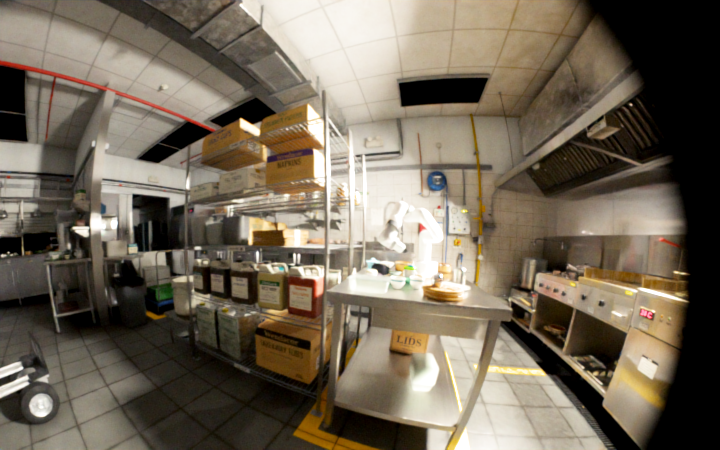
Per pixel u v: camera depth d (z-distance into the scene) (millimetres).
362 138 3403
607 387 397
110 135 3032
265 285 1253
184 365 1578
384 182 3327
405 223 3234
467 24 940
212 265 1511
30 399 597
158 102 2455
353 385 1080
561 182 1440
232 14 1038
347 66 1960
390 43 1484
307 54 1813
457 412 740
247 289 1326
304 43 1645
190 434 908
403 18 1131
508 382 1052
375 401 931
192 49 1440
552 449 430
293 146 1304
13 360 1000
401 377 1103
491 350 587
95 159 1866
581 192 1179
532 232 2120
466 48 1218
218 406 1159
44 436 565
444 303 664
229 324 1459
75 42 962
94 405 927
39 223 2696
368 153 3353
